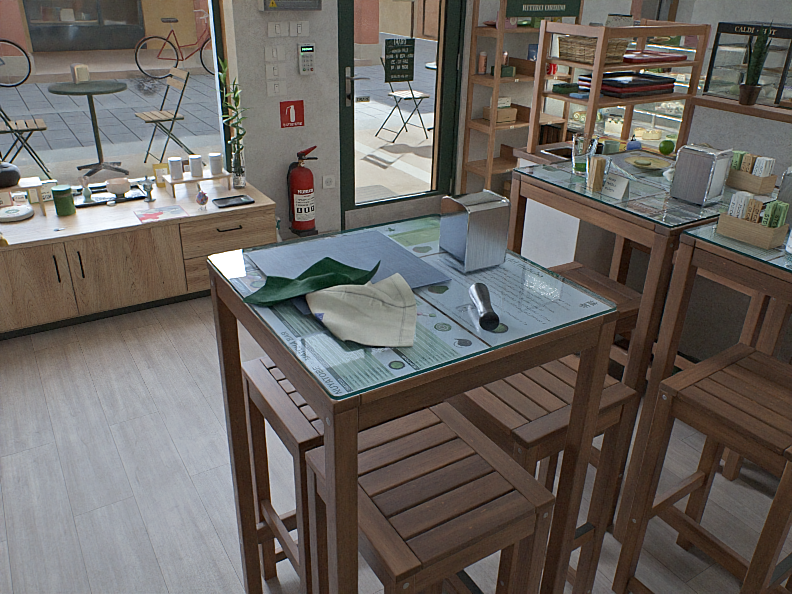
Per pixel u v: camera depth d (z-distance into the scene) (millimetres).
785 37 3377
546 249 2821
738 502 2282
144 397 2751
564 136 4707
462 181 4729
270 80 3726
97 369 2932
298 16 3669
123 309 3389
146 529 2107
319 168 4105
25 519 2132
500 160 4757
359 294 1211
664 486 2345
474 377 1126
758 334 2193
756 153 2493
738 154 1990
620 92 2561
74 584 1914
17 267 2988
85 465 2369
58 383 2827
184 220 3303
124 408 2679
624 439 1634
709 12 5451
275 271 1366
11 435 2509
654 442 1680
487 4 4288
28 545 2038
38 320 3128
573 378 1621
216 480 2316
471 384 1129
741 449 1485
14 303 3041
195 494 2252
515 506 1225
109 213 3318
